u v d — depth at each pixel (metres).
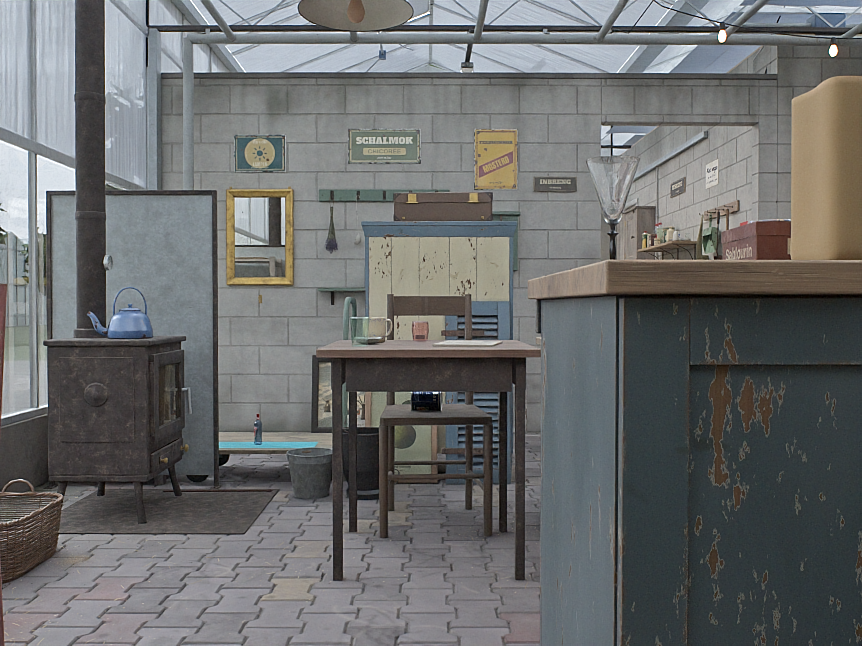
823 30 5.379
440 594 2.393
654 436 0.823
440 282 3.962
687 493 0.824
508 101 5.453
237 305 5.471
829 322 0.822
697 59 6.548
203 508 3.391
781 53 5.457
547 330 1.307
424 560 2.716
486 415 3.026
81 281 3.311
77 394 3.144
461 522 3.192
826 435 0.832
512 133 5.450
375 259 3.958
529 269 5.478
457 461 3.377
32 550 2.694
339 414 2.498
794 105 0.934
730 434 0.831
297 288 5.473
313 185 5.457
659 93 5.458
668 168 7.930
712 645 0.836
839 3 5.311
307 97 5.445
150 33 5.331
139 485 3.168
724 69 6.813
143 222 3.784
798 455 0.832
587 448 0.985
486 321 3.930
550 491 1.275
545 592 1.327
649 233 8.382
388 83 5.447
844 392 0.831
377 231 3.954
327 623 2.171
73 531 3.037
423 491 3.730
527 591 2.415
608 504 0.872
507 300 3.966
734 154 6.230
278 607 2.289
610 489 0.863
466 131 5.456
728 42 5.280
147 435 3.160
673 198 7.772
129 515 3.274
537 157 5.461
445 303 3.415
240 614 2.234
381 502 2.969
